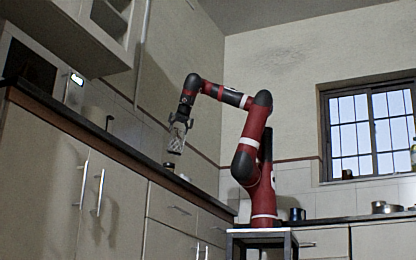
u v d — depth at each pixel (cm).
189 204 237.0
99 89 271.4
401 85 378.8
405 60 367.0
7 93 144.0
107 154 183.9
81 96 196.9
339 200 349.3
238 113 416.6
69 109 164.4
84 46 233.6
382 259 269.0
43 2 202.3
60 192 158.3
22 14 210.6
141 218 198.6
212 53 422.7
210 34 424.5
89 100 262.1
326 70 394.9
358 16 400.2
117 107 284.8
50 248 150.1
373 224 278.3
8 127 141.7
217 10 419.1
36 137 151.8
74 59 245.2
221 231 265.4
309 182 364.8
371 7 397.9
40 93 152.6
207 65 409.8
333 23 408.5
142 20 324.5
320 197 356.5
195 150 369.2
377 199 337.0
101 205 176.6
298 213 323.6
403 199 328.6
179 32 371.4
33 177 148.2
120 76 293.1
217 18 429.7
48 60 181.6
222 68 438.4
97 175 174.3
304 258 289.8
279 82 410.3
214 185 390.9
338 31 403.5
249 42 439.8
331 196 353.1
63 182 160.3
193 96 274.9
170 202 221.1
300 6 406.8
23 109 148.2
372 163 363.9
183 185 230.1
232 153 404.5
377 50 381.0
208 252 248.1
